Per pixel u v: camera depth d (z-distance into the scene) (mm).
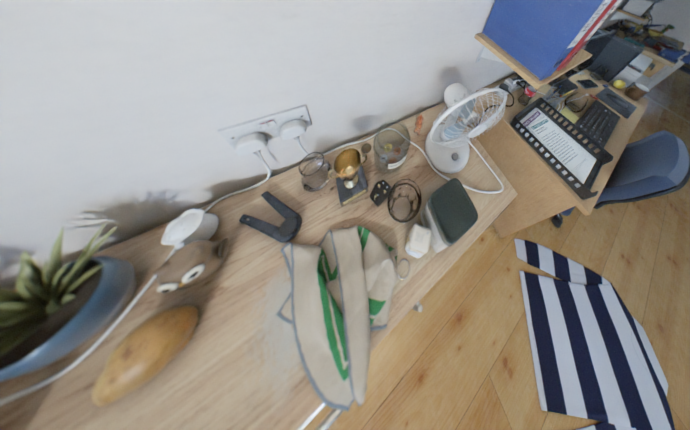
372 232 441
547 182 752
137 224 386
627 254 1119
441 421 641
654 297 991
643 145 885
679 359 842
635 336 868
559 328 846
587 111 1014
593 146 808
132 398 263
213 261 345
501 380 722
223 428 260
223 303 338
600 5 380
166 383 276
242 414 270
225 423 263
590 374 765
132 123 281
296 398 286
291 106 421
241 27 285
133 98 265
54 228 306
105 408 255
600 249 1114
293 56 356
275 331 326
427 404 659
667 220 1319
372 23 408
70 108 237
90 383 265
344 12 359
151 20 231
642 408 726
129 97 262
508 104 963
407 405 651
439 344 760
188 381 280
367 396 650
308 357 313
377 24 417
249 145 383
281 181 494
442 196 427
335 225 448
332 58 406
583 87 1209
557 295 927
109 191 319
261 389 286
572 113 988
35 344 246
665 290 1022
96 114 254
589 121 953
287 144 485
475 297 877
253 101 366
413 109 749
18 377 258
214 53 286
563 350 801
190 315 304
